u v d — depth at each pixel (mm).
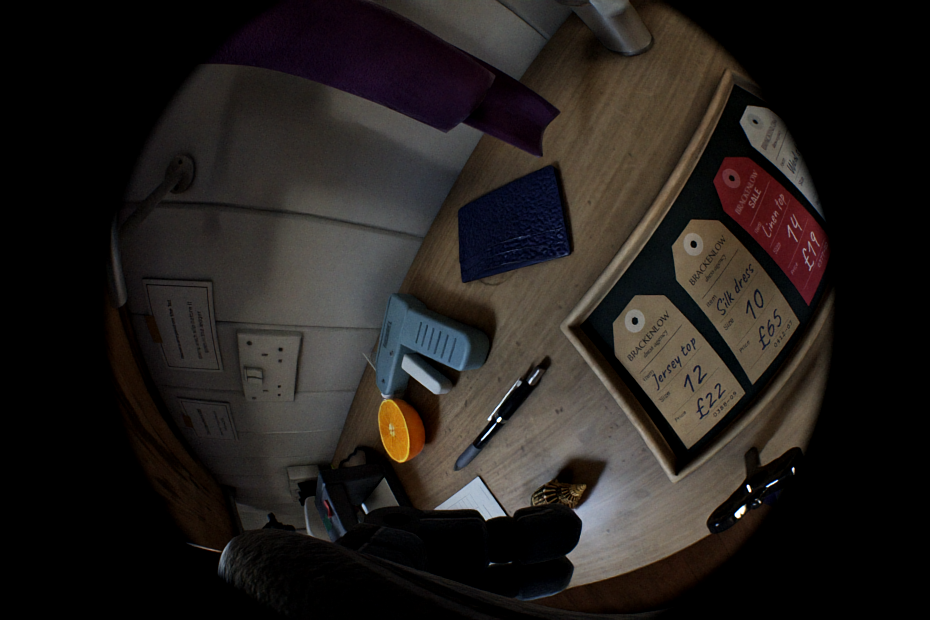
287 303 274
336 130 186
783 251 69
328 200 228
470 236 245
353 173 223
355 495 351
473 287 249
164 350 186
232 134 131
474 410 239
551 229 186
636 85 131
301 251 246
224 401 298
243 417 342
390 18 55
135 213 58
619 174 153
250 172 165
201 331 216
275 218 208
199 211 151
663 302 130
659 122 125
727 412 92
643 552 106
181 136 94
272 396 337
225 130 123
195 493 222
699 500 92
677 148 119
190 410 257
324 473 282
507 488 204
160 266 144
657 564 587
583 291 174
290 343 299
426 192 276
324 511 301
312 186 210
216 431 317
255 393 315
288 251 238
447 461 261
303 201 215
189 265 172
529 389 190
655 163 133
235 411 323
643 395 134
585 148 171
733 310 97
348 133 194
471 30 160
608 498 141
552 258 189
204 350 231
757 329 84
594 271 169
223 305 224
